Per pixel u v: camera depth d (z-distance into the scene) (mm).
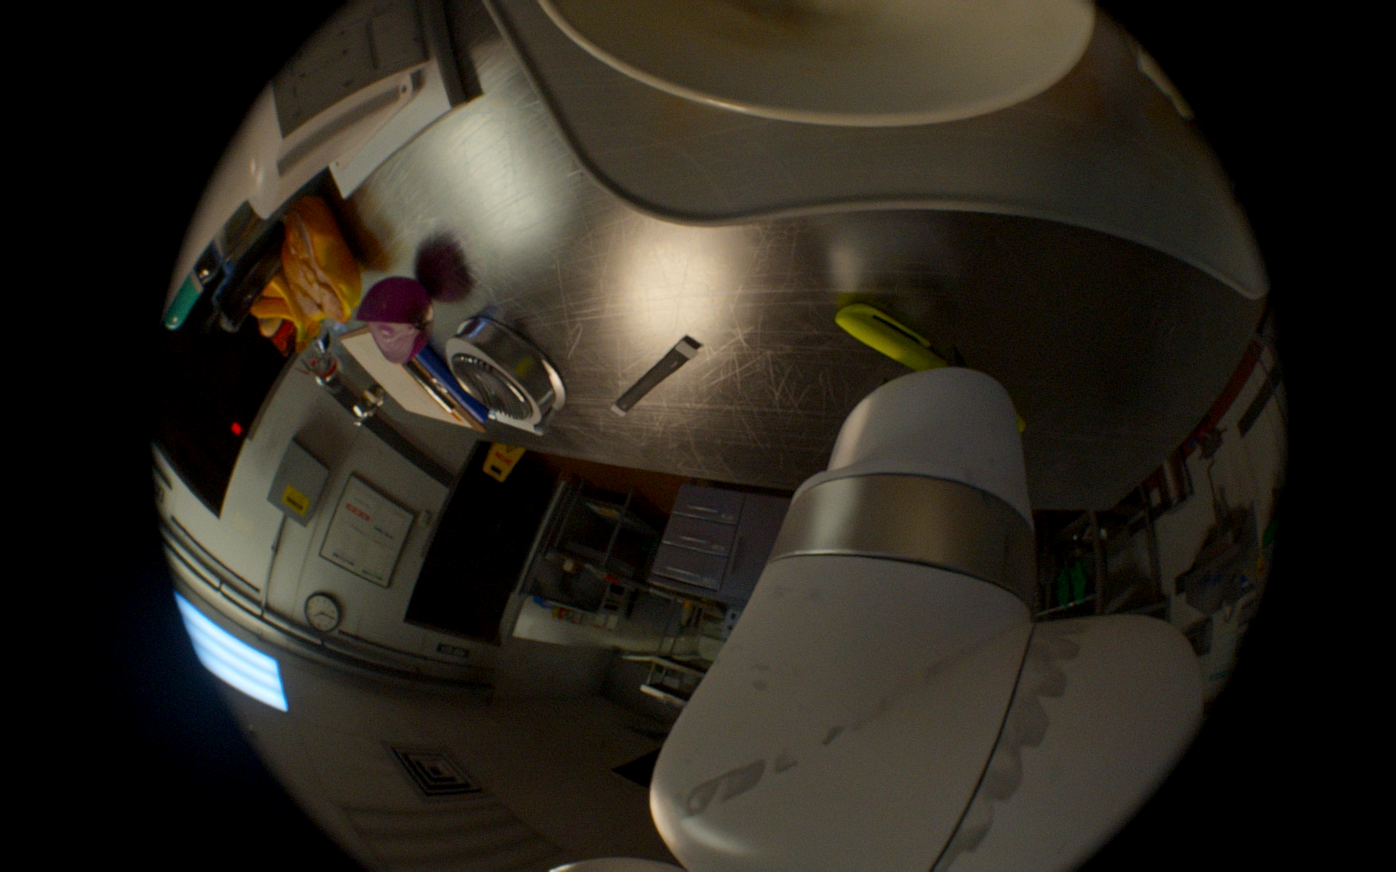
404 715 1148
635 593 4916
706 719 54
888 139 74
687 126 89
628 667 4173
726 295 156
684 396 235
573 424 326
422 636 1810
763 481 315
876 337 137
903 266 117
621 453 352
